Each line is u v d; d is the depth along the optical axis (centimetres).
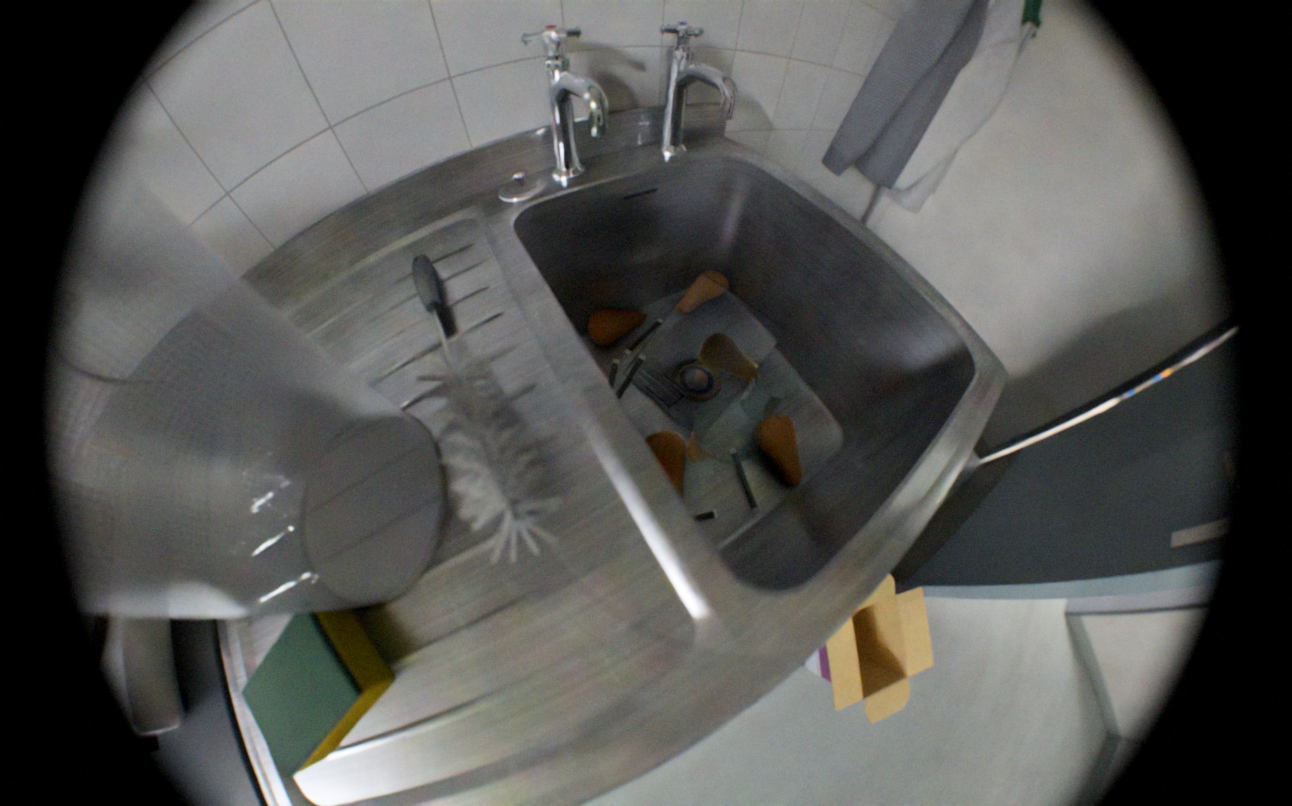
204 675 9.0
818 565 18.6
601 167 38.5
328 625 12.2
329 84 16.0
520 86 27.9
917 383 35.3
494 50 22.8
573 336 24.7
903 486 19.8
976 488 90.9
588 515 19.4
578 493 19.8
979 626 80.2
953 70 31.6
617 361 56.7
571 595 17.2
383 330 25.7
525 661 15.2
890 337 36.9
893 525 18.5
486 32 20.7
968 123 49.5
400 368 23.7
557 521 19.1
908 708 70.0
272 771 7.5
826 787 60.1
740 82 39.7
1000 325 86.2
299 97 14.9
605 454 20.9
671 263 57.0
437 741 12.2
